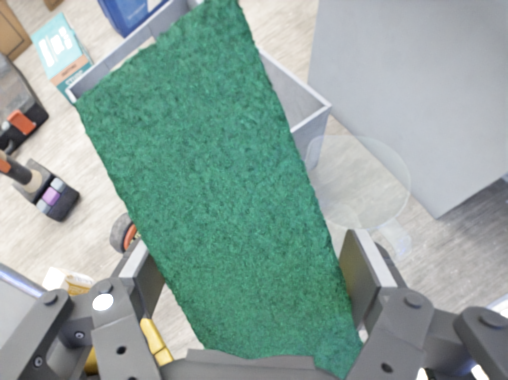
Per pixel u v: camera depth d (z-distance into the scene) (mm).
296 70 471
